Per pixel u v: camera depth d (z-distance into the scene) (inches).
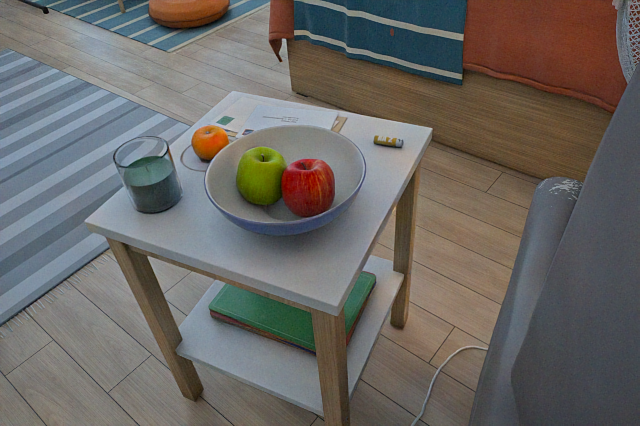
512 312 22.77
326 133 30.33
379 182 31.18
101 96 86.75
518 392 17.79
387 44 64.96
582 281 11.51
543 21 52.28
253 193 27.71
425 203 61.61
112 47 102.29
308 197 26.35
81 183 68.76
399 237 40.89
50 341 50.21
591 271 10.90
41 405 45.20
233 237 28.43
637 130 9.04
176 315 51.54
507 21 54.33
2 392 46.42
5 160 74.08
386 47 65.29
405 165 32.27
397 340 47.68
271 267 26.57
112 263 57.57
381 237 57.83
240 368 37.80
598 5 48.70
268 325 39.34
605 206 10.32
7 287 55.59
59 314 52.64
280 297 27.69
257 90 85.30
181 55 97.45
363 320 40.25
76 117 82.00
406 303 46.47
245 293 41.85
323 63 76.04
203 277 55.10
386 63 66.73
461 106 64.70
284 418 42.80
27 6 123.47
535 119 59.23
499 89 60.03
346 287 25.27
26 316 52.64
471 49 58.21
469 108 64.11
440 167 66.64
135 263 32.70
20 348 49.84
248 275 26.27
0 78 94.37
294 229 24.98
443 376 44.69
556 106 56.76
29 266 57.75
